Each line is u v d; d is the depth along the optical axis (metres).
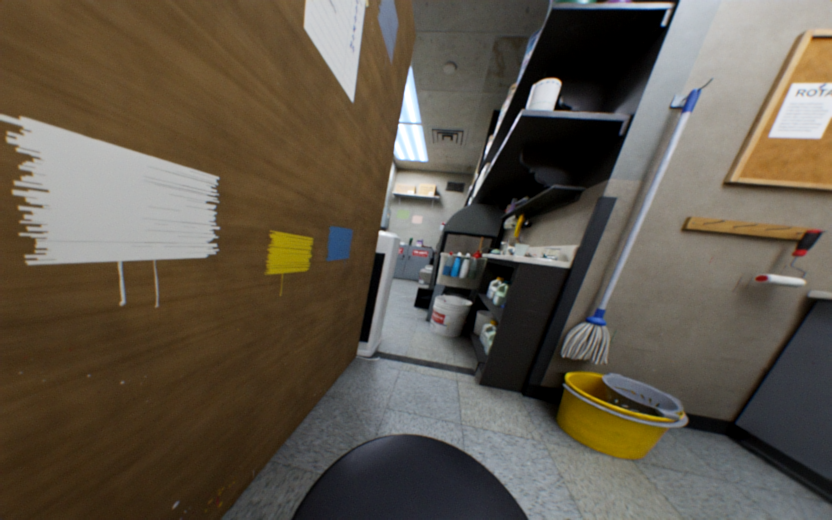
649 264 0.925
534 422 0.944
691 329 0.951
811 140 0.769
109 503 0.281
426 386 1.097
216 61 0.275
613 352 1.015
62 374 0.217
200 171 0.287
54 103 0.177
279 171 0.411
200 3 0.247
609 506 0.644
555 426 0.936
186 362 0.331
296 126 0.423
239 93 0.310
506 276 1.772
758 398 0.930
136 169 0.231
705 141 0.821
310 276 0.598
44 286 0.194
